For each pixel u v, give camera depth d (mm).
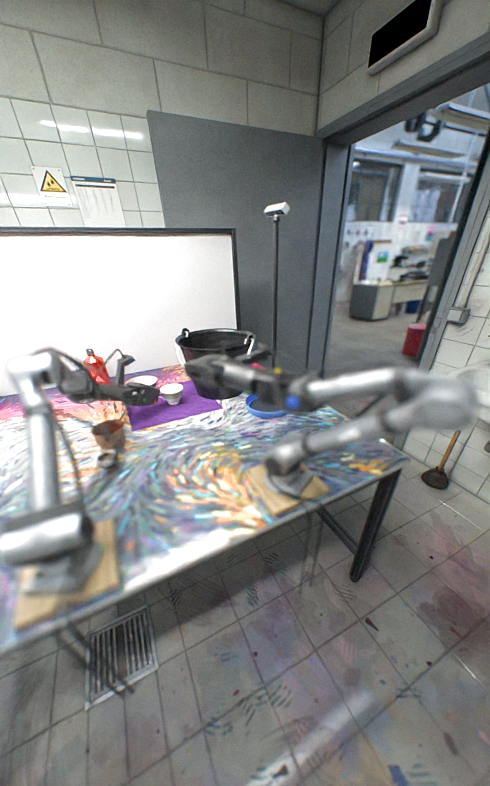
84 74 1266
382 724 793
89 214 1498
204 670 907
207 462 777
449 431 362
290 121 1703
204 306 1407
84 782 719
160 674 902
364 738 771
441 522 1373
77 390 752
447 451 1489
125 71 1315
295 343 2399
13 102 1216
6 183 1319
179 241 1221
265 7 1419
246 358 644
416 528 1347
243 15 1401
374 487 1589
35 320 1129
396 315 5782
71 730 800
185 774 726
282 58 1544
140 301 1266
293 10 1470
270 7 1427
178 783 714
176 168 1480
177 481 715
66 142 1341
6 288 1043
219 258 1329
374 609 1050
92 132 1363
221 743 770
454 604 1055
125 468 765
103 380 1218
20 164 1310
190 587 1137
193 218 1623
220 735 783
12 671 920
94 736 788
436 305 3039
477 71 1108
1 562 535
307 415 987
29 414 505
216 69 1449
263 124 1650
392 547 1264
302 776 719
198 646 964
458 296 1330
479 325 1282
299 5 1464
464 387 364
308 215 1913
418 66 1222
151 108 1412
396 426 415
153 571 511
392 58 1272
